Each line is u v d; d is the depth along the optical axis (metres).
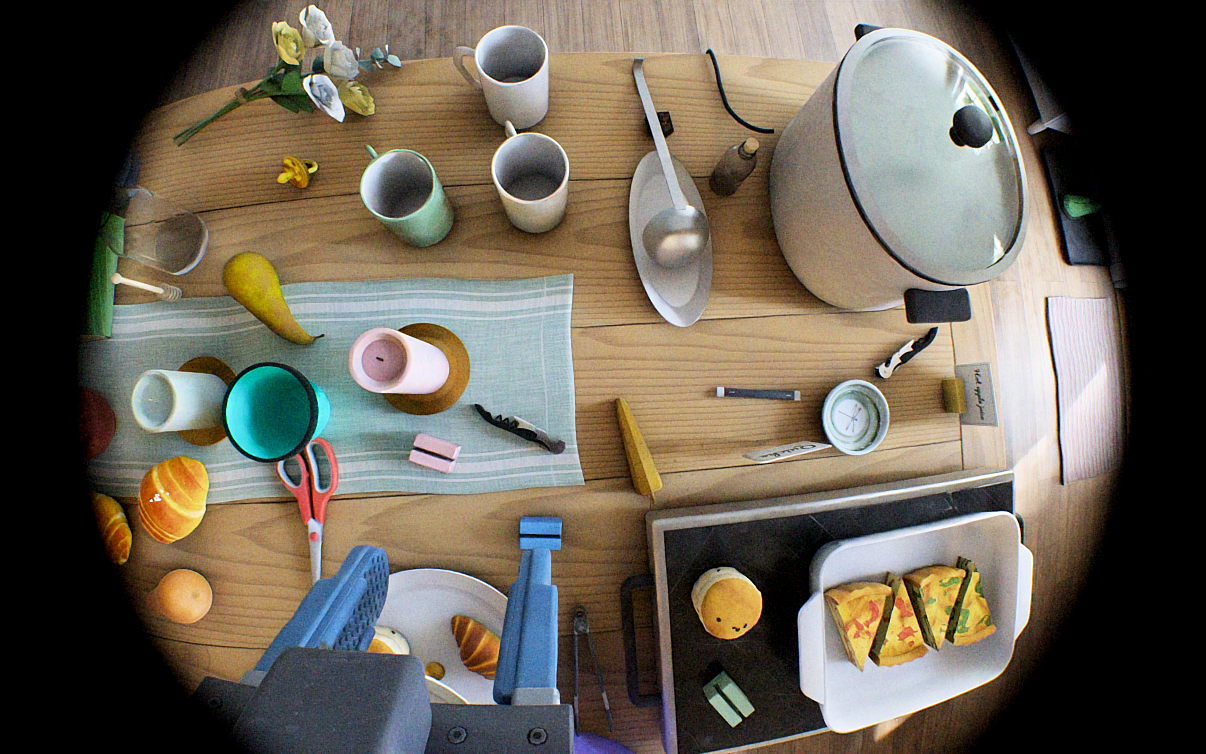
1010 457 1.427
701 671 0.494
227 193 0.537
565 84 0.584
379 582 0.175
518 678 0.119
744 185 0.597
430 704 0.100
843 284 0.513
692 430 0.573
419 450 0.522
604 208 0.579
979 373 0.556
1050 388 1.458
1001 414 0.614
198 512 0.488
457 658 0.528
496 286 0.560
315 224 0.546
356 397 0.539
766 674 0.500
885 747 1.334
